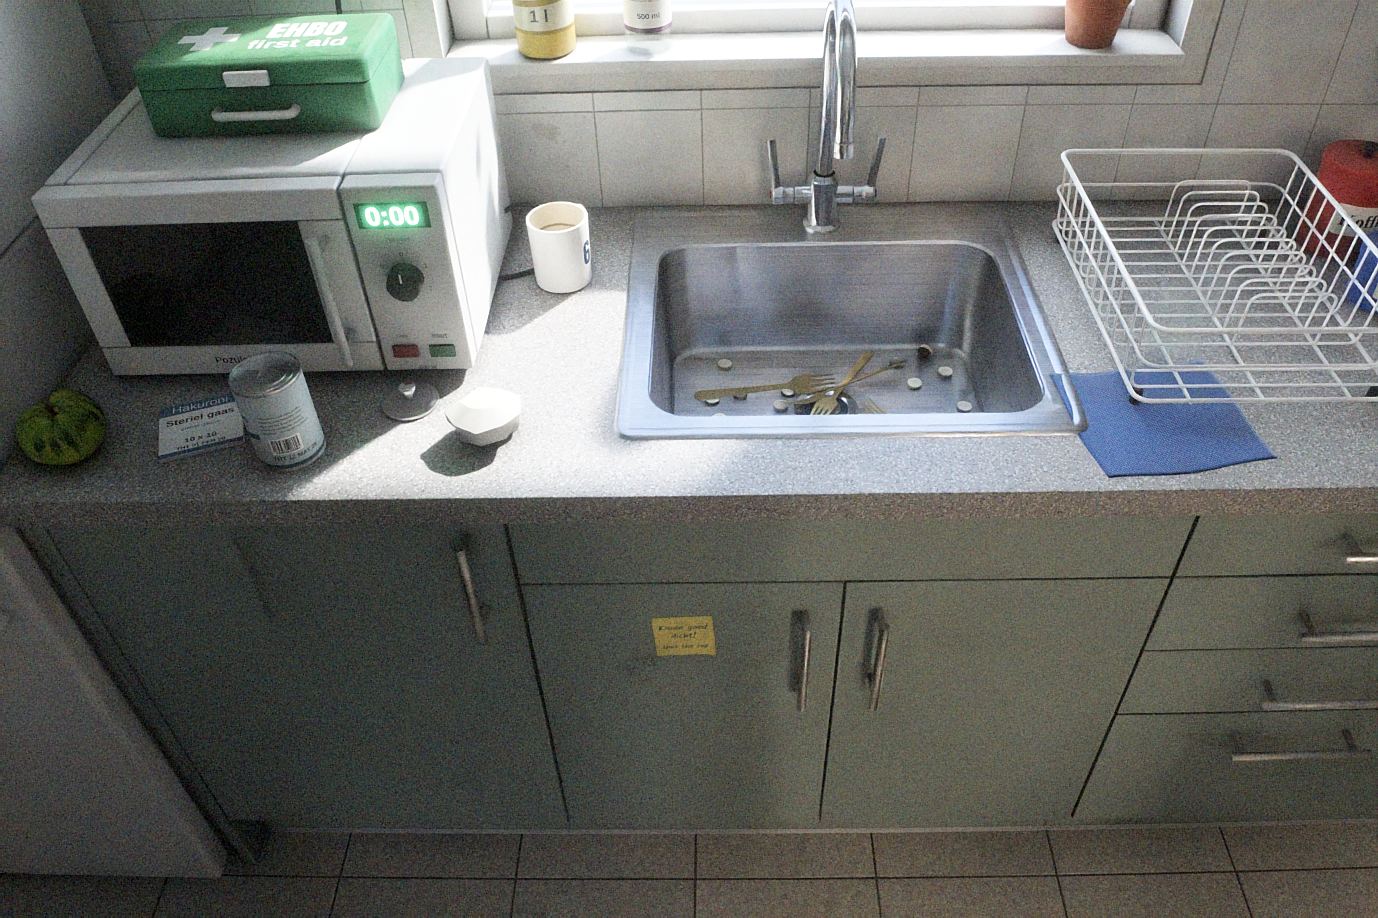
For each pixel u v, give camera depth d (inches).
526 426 48.24
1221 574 50.04
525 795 64.07
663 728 59.05
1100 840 70.63
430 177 44.57
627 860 70.63
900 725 58.64
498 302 55.64
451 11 57.92
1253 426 46.96
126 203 44.66
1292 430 46.69
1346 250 56.05
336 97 46.70
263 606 52.37
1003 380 55.16
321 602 52.10
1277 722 58.32
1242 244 56.69
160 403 50.23
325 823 71.90
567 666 55.32
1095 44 55.56
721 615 52.38
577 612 52.35
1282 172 60.38
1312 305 53.69
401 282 46.19
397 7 54.78
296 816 66.28
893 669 55.21
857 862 70.08
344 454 47.17
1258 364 45.42
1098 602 51.48
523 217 62.07
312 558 49.93
